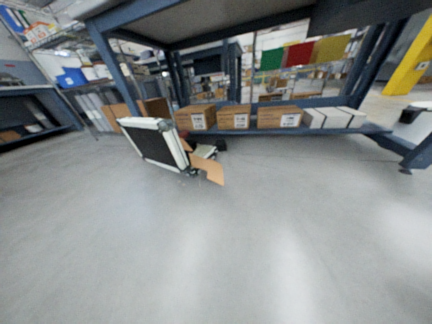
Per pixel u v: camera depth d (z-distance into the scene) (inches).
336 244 16.01
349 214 19.02
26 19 72.69
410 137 27.98
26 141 83.52
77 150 58.84
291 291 13.03
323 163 29.89
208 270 15.30
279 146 39.41
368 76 35.03
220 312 12.40
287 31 329.83
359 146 34.19
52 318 13.40
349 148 33.94
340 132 31.55
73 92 103.15
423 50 63.02
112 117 55.24
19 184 38.32
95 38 25.46
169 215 22.62
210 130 43.75
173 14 26.31
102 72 45.36
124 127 27.59
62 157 53.41
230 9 27.37
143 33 32.89
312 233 17.41
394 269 13.51
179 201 25.13
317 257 15.13
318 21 23.81
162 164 30.22
